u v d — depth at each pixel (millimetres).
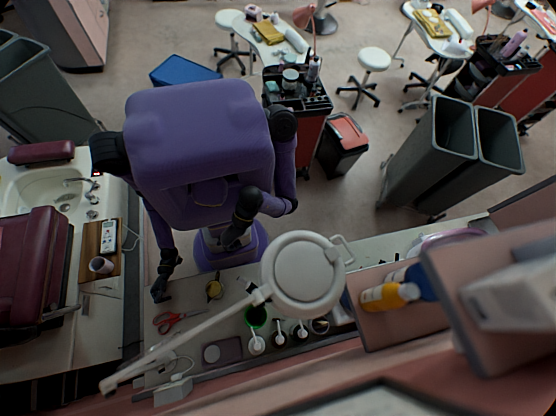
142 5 3354
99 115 2467
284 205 889
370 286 661
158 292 1014
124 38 3019
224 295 1031
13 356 1084
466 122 1667
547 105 2539
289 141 828
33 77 1575
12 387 1405
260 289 553
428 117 1694
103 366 1496
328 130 2027
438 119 1837
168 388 642
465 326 311
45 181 1676
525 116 2513
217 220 985
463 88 2235
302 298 550
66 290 1210
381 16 3759
